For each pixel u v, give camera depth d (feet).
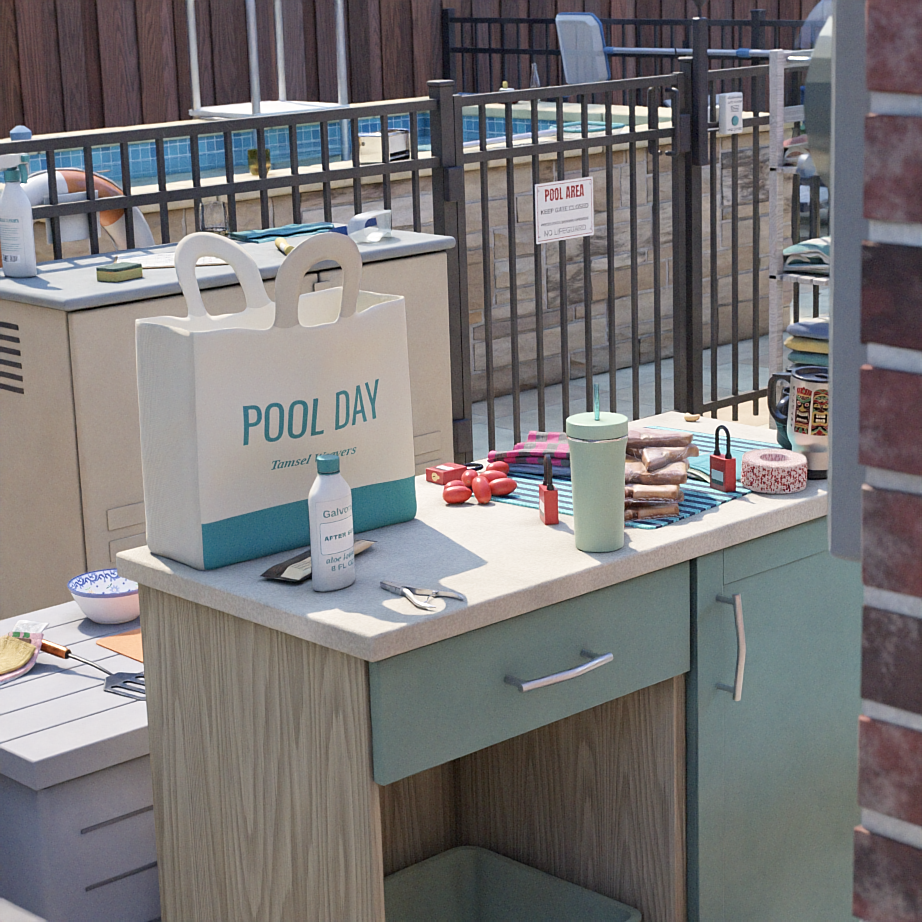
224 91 36.841
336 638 8.526
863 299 4.282
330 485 8.852
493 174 25.901
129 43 35.459
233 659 9.204
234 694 9.248
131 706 10.560
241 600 8.962
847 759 10.802
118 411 16.064
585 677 9.354
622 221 27.593
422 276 17.940
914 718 4.398
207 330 9.728
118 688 10.821
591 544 9.367
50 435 16.177
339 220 24.359
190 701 9.514
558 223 21.592
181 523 9.375
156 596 9.558
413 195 20.268
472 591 8.882
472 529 9.804
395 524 9.930
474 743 8.942
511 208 21.124
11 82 34.070
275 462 9.397
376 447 9.752
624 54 36.671
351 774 8.733
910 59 4.093
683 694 9.945
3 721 10.413
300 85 37.936
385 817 10.911
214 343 9.097
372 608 8.702
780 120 23.233
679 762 10.003
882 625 4.405
